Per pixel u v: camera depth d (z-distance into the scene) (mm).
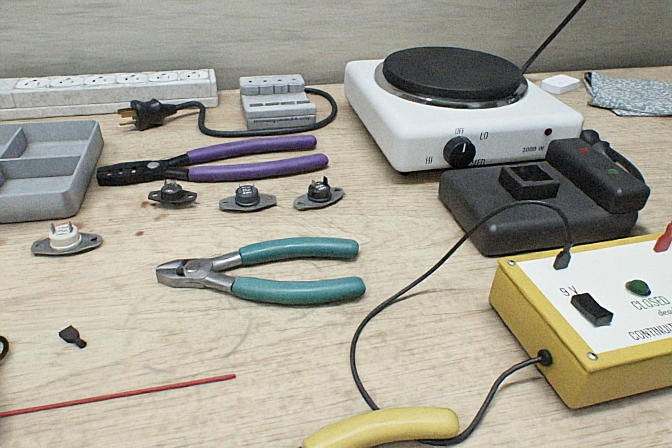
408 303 363
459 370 315
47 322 339
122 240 414
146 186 484
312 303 360
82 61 652
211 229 430
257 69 708
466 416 289
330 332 338
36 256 395
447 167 499
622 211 411
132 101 572
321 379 307
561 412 293
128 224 433
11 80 607
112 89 603
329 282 356
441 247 418
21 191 465
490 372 315
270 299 352
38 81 606
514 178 424
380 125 510
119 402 290
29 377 303
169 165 503
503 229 394
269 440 274
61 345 323
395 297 360
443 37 744
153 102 580
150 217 442
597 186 420
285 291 350
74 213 438
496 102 505
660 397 303
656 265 339
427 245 420
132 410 286
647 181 519
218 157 526
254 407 290
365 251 411
